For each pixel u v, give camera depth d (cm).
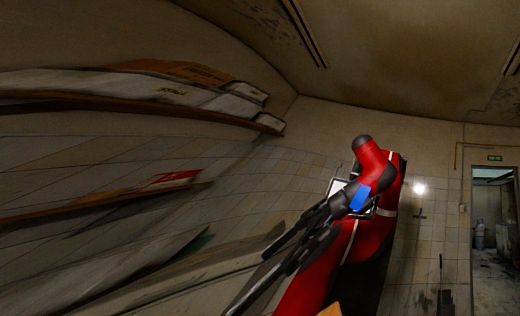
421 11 166.4
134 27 161.1
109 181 171.0
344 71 244.0
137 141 171.7
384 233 65.1
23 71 143.0
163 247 165.8
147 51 165.1
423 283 176.3
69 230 170.1
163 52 169.4
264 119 221.3
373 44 201.3
